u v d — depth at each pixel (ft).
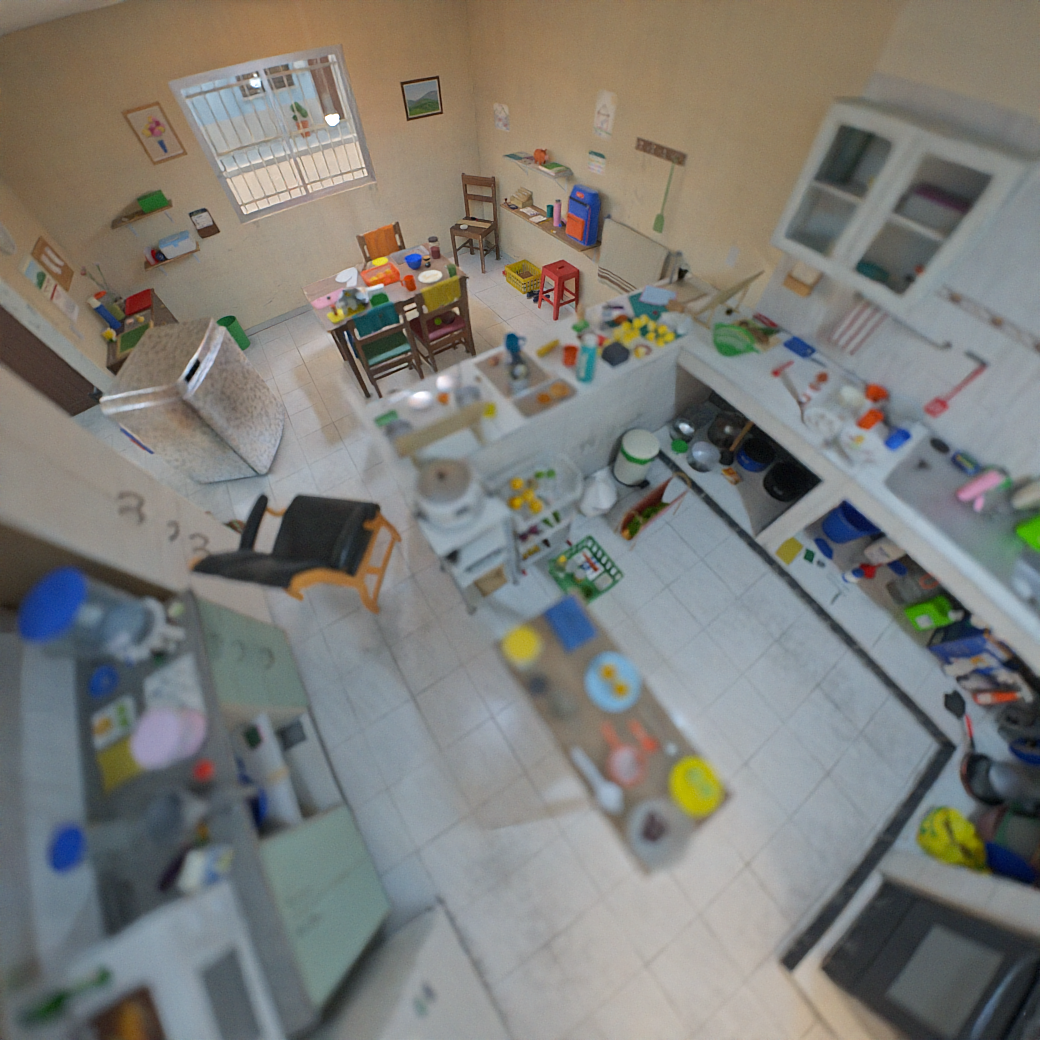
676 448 8.729
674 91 6.344
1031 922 2.850
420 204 12.578
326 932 3.534
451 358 11.343
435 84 10.070
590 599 6.924
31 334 8.769
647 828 3.481
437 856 5.364
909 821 5.029
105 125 7.014
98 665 4.191
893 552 6.824
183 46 6.842
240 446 8.205
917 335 5.161
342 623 7.312
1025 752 5.188
